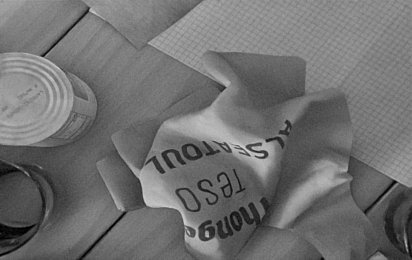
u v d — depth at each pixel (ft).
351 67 1.904
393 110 1.895
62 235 1.873
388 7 1.917
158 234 1.873
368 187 1.882
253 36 1.911
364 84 1.901
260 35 1.911
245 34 1.911
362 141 1.889
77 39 1.913
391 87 1.900
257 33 1.911
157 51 1.910
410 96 1.898
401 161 1.885
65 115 1.566
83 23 1.916
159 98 1.900
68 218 1.876
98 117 1.897
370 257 1.868
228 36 1.911
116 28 1.905
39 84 1.570
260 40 1.910
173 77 1.905
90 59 1.909
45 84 1.572
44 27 1.915
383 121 1.893
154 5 1.888
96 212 1.877
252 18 1.914
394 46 1.908
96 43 1.912
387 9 1.916
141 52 1.910
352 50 1.908
